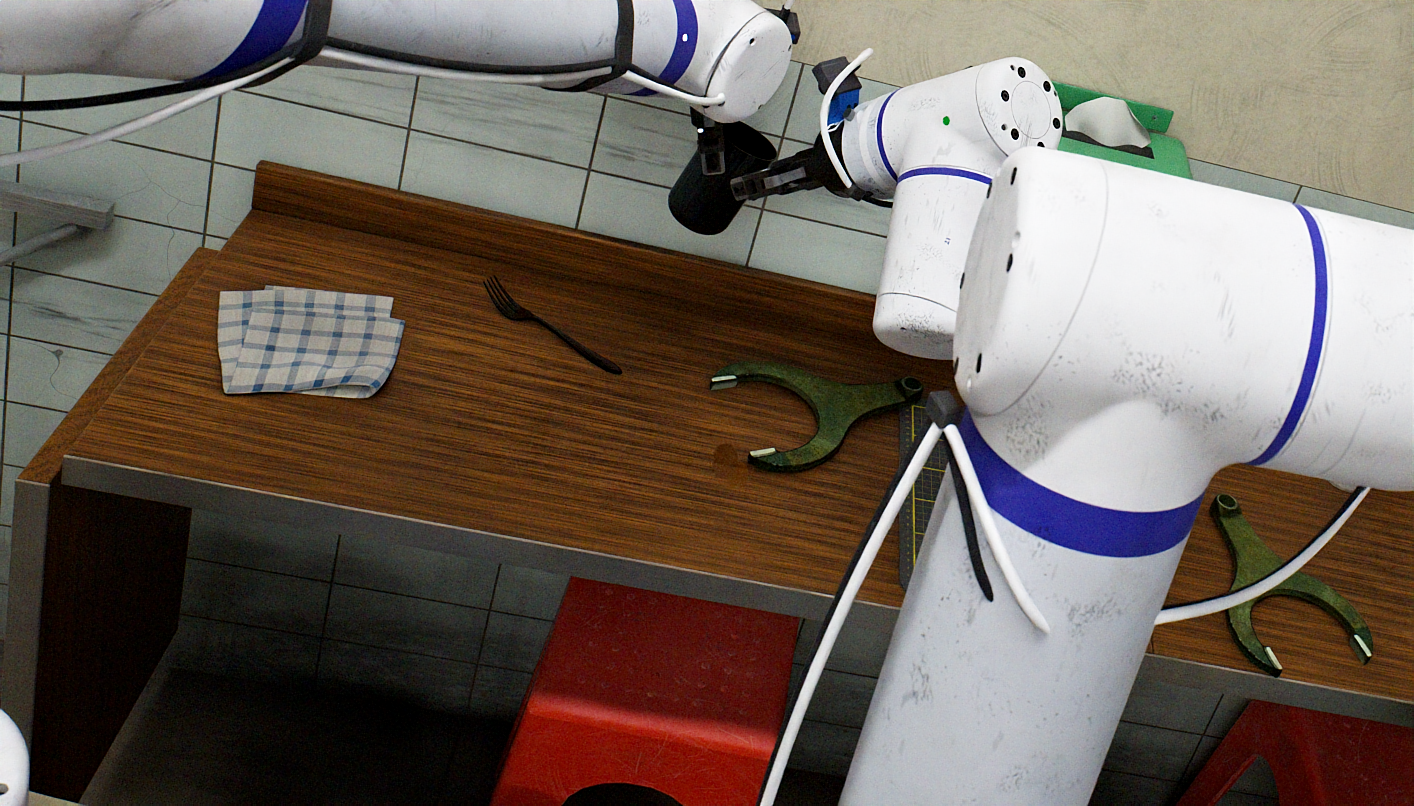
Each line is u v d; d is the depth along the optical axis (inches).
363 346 63.40
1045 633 30.00
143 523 67.26
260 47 33.11
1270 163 72.07
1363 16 69.15
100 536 62.14
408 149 69.05
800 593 59.32
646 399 66.01
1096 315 28.00
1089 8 68.16
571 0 42.23
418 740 81.54
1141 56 69.32
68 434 57.30
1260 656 62.96
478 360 65.02
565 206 70.76
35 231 69.64
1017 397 28.52
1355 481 30.68
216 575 78.54
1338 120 71.32
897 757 31.83
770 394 68.68
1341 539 71.78
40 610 57.45
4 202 67.30
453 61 37.29
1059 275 27.94
